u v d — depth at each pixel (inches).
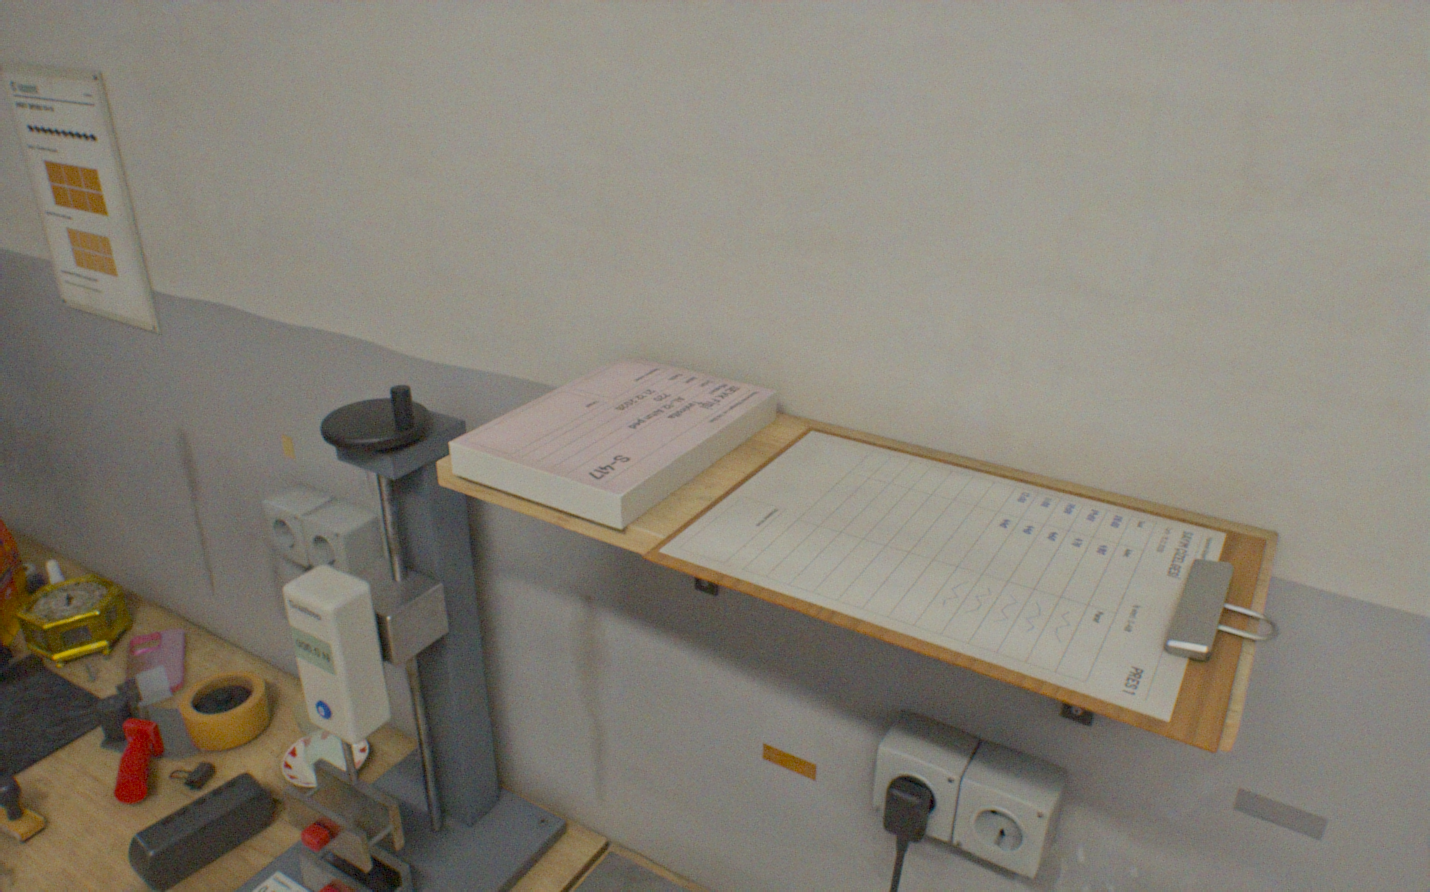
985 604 22.61
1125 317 26.17
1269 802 28.81
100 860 45.03
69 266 53.70
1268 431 25.31
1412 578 24.76
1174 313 25.50
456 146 36.29
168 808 47.85
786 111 29.11
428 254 39.05
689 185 31.73
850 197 29.02
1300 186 23.06
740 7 28.70
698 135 30.91
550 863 45.11
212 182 44.71
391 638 38.25
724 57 29.52
